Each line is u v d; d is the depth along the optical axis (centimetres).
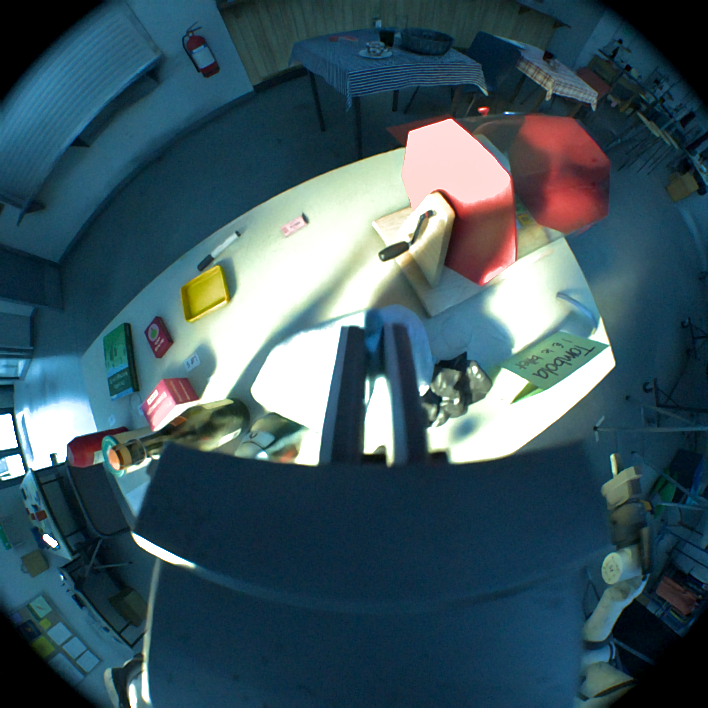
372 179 47.9
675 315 100.9
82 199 113.5
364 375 8.3
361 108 127.8
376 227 45.4
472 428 44.6
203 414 33.7
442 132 19.1
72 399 137.1
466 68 51.3
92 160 89.3
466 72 53.8
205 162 134.3
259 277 48.5
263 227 49.1
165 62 55.1
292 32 79.4
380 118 126.3
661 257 103.9
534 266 44.8
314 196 48.6
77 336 138.6
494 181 18.1
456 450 44.6
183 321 49.5
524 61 50.3
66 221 115.1
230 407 41.5
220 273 47.3
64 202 96.7
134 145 111.5
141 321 50.7
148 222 135.5
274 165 129.1
